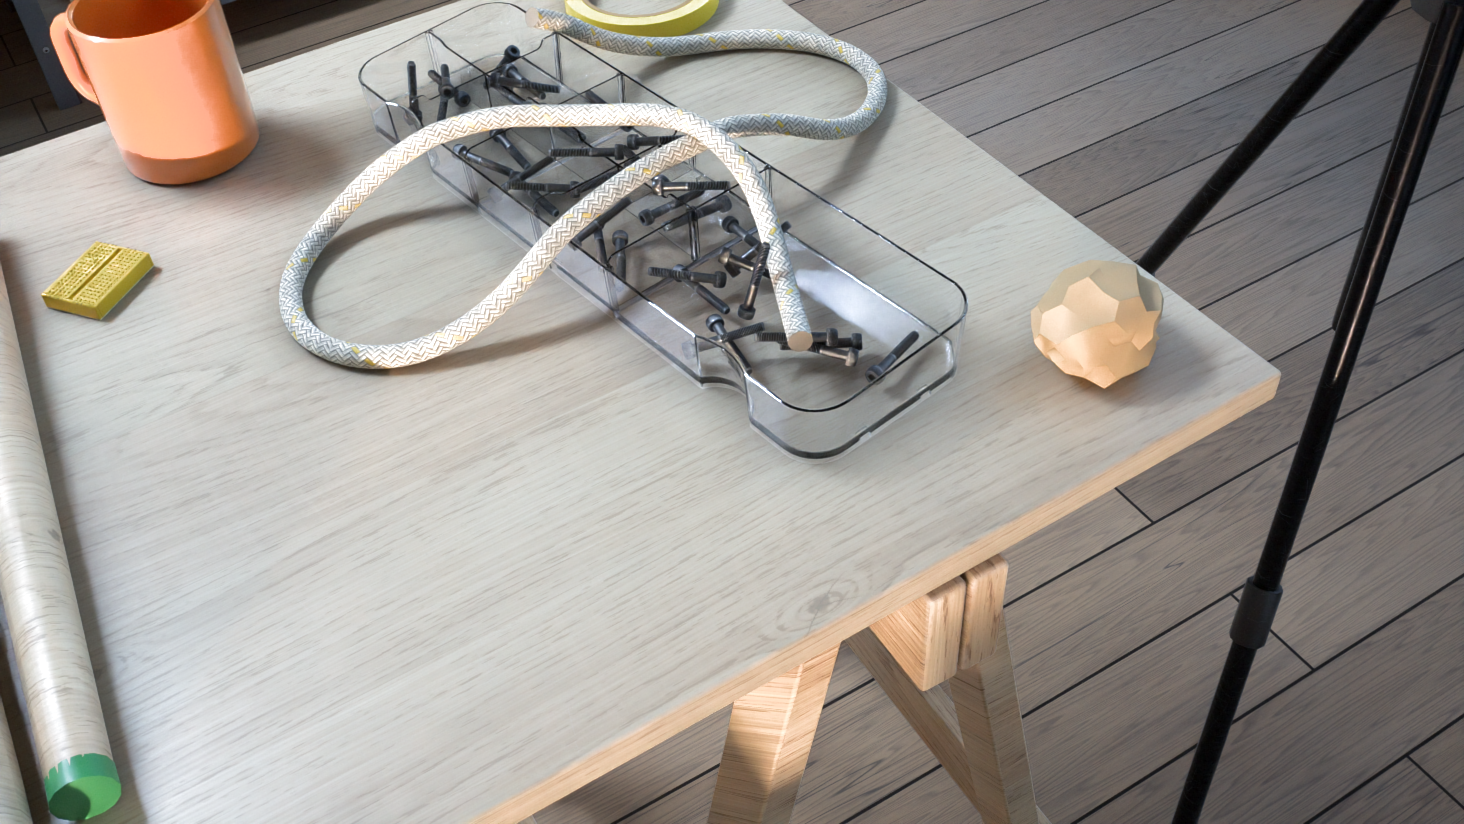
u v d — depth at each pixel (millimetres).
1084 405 684
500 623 610
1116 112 2132
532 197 797
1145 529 1581
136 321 756
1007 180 809
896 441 673
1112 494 1618
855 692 1451
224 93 819
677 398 699
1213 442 1666
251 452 686
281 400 710
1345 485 1612
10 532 620
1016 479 654
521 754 565
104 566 640
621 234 763
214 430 697
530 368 718
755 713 758
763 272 740
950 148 832
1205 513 1593
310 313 754
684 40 903
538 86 831
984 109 2151
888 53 2269
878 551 628
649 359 719
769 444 675
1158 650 1470
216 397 713
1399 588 1511
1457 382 1717
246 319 753
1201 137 2080
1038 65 2228
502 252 783
